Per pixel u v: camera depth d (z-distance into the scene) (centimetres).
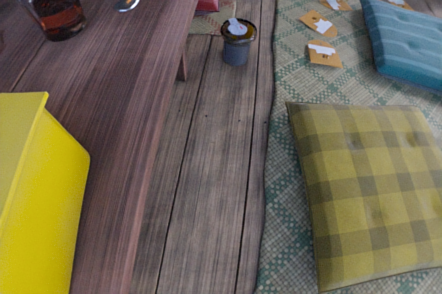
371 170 43.6
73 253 14.5
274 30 70.3
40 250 11.2
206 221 45.4
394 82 64.6
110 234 15.9
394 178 43.1
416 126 49.7
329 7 79.3
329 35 71.6
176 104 56.9
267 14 74.8
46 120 12.0
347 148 45.9
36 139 11.1
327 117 49.2
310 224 45.5
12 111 10.9
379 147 46.1
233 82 60.6
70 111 20.3
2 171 9.5
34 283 10.5
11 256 9.2
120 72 22.4
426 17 72.4
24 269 9.9
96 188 17.3
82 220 16.2
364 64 66.9
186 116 55.5
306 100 58.9
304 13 76.4
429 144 47.7
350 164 44.3
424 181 43.2
